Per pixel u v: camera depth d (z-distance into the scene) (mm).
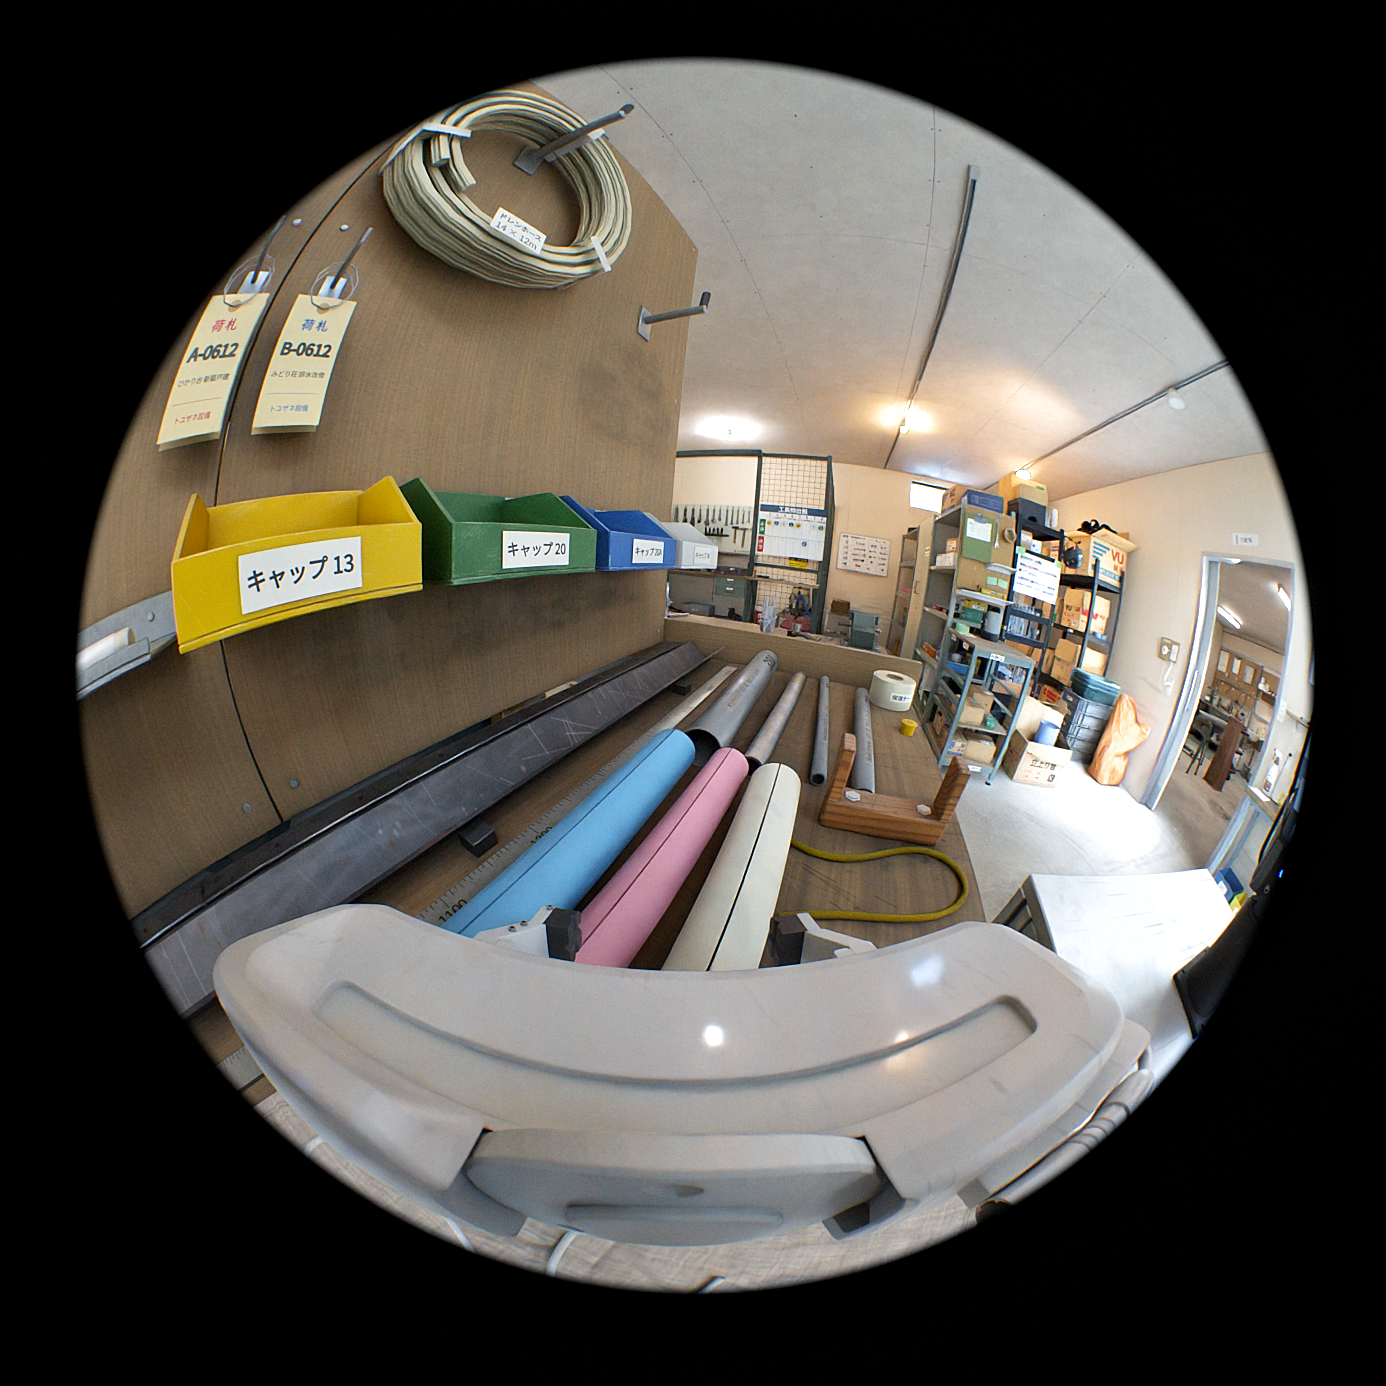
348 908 52
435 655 312
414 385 189
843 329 1423
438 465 254
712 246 856
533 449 359
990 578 1878
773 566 2989
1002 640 1962
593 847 209
